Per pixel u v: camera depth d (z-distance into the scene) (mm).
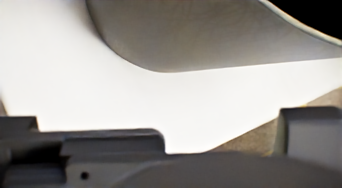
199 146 610
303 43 346
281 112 182
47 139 169
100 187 163
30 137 170
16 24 566
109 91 587
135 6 451
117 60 593
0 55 558
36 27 572
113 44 573
